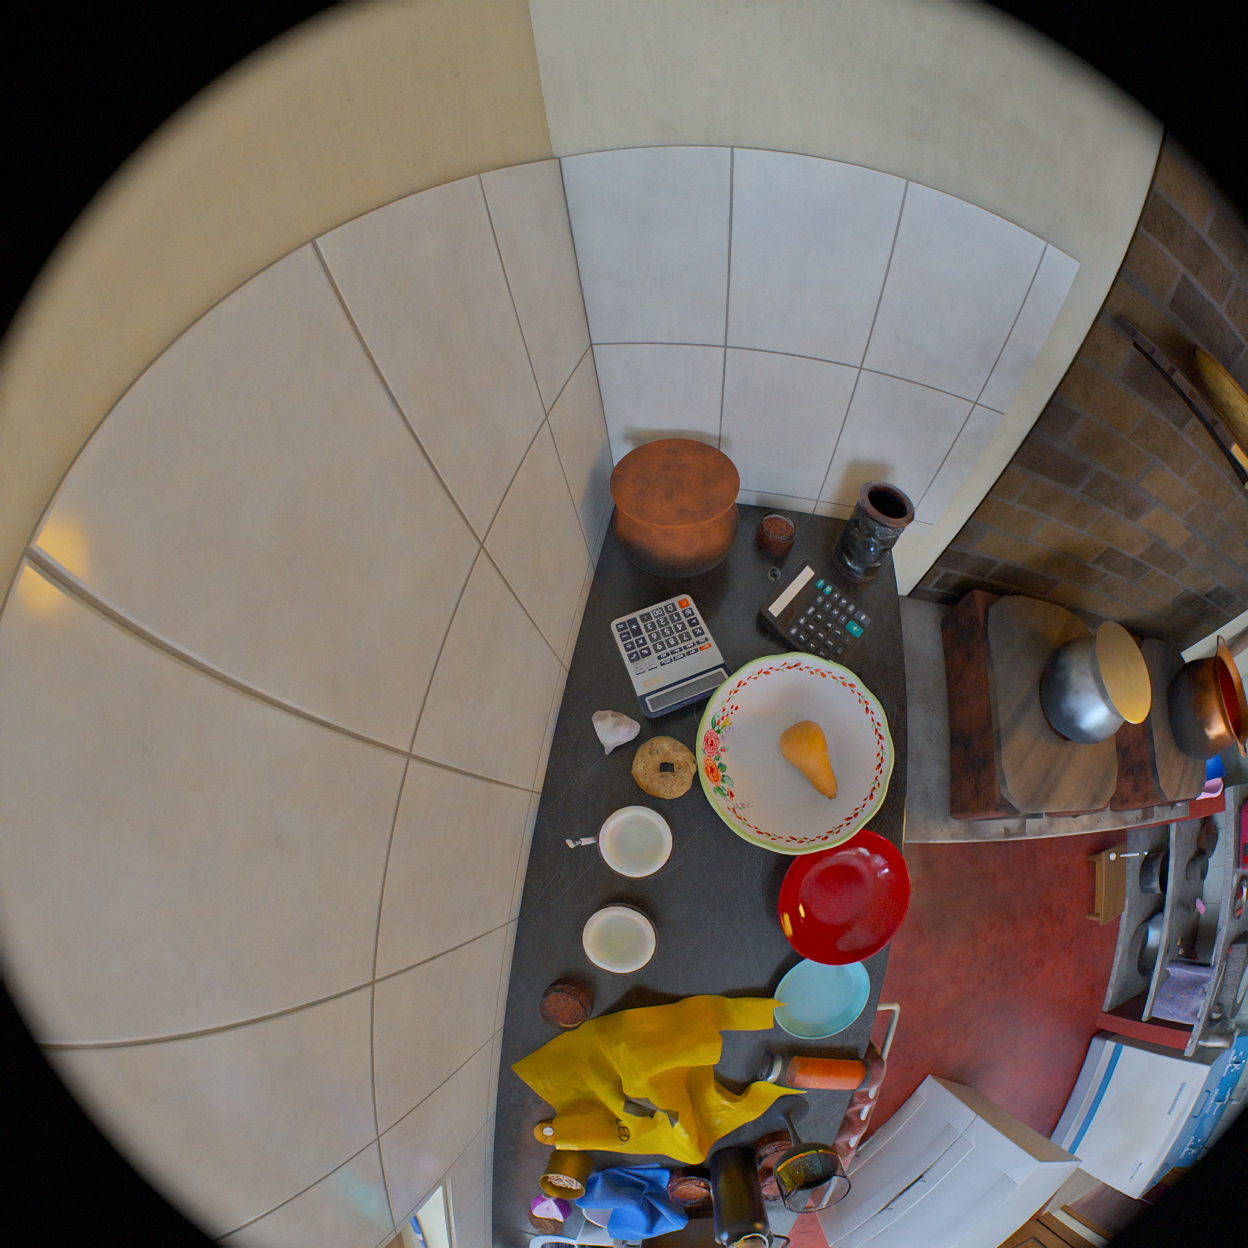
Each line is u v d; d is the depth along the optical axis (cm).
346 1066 15.4
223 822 12.0
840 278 35.0
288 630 16.7
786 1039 43.7
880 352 43.4
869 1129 79.8
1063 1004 85.7
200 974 7.7
